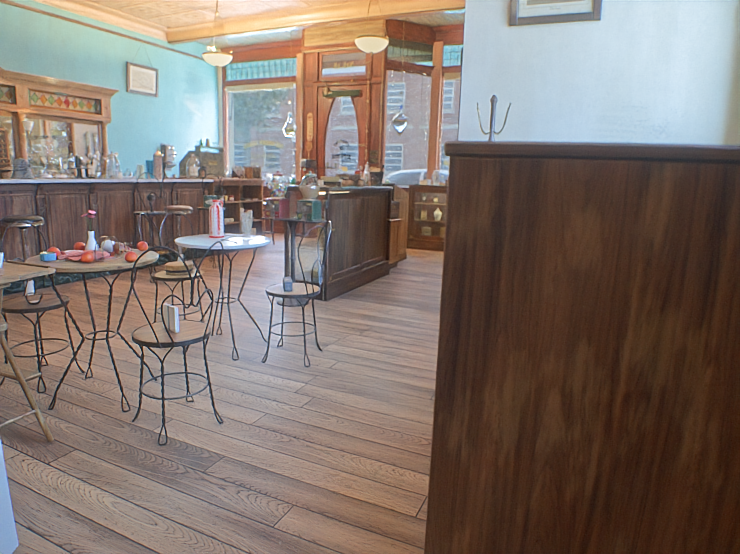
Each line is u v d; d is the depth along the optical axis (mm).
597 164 841
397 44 8836
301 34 9189
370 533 1639
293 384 2810
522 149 889
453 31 8393
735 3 2955
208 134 10485
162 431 2241
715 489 845
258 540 1586
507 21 3537
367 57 8285
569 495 957
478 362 991
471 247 958
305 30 8670
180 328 2281
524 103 3587
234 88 10399
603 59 3324
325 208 4544
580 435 930
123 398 2549
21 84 6696
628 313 860
